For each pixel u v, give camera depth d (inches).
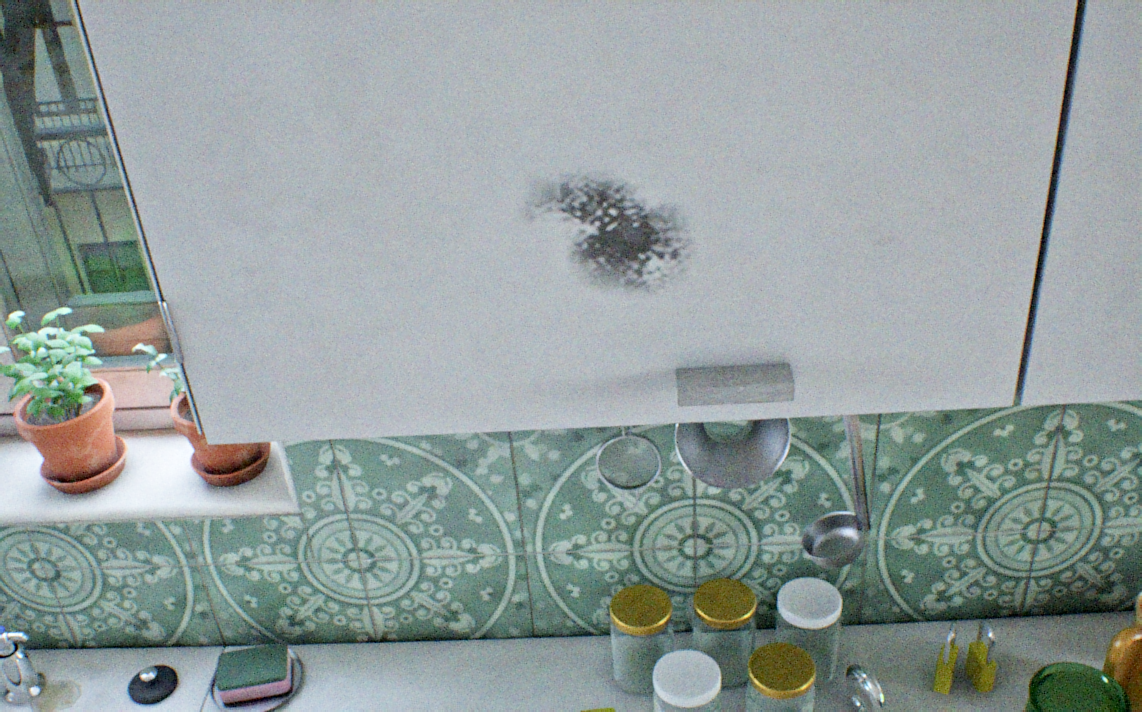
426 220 28.54
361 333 30.42
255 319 30.27
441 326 30.24
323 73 26.51
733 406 31.41
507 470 48.96
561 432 47.78
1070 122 26.66
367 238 28.86
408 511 50.38
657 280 29.31
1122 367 30.38
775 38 25.79
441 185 28.01
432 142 27.40
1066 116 26.80
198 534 51.51
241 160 27.77
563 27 25.78
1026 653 50.86
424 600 53.38
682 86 26.47
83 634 55.40
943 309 29.55
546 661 52.93
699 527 50.45
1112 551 50.70
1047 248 28.58
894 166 27.41
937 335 29.99
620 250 28.83
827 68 26.13
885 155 27.26
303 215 28.55
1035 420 46.83
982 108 26.54
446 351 30.67
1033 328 29.91
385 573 52.49
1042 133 26.82
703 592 49.77
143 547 52.06
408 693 51.83
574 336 30.30
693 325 30.02
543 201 28.18
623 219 28.36
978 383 30.78
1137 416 46.59
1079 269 28.79
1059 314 29.53
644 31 25.79
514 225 28.56
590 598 53.01
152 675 52.48
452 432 32.15
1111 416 46.62
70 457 51.29
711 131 27.06
